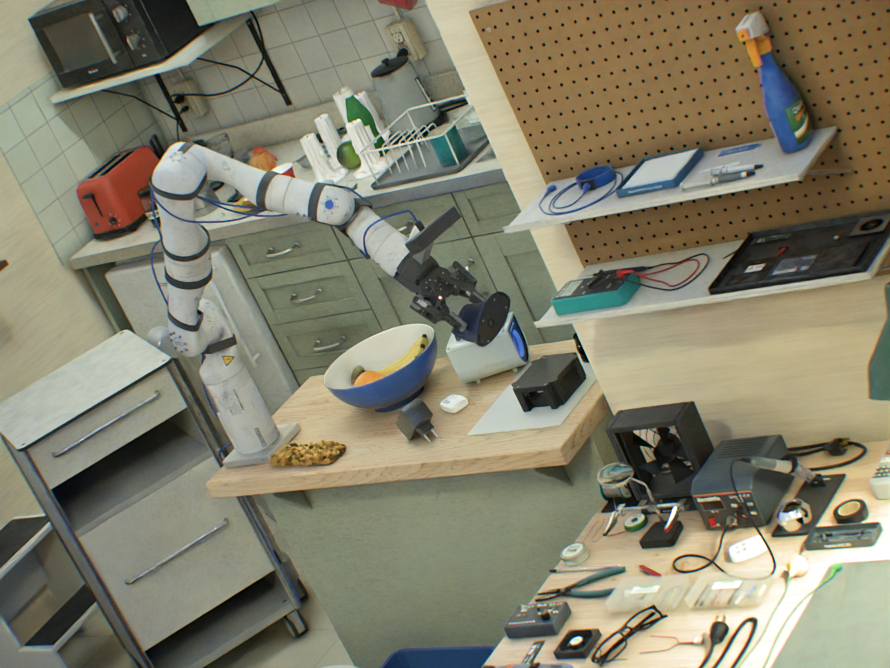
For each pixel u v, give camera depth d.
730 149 3.345
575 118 3.489
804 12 3.162
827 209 3.335
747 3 3.204
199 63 6.520
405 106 5.836
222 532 5.359
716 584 3.289
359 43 6.156
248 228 5.890
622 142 3.468
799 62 3.215
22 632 6.032
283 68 6.358
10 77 6.279
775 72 3.184
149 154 6.407
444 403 4.086
